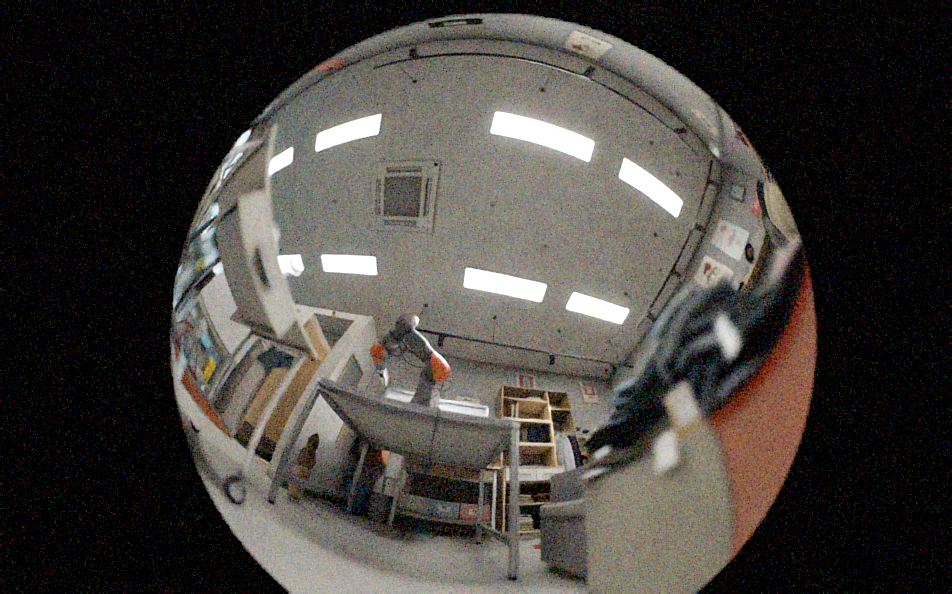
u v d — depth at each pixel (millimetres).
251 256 235
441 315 3171
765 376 91
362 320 2159
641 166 1385
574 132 1297
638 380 559
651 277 2437
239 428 658
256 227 214
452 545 996
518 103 1110
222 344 694
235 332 909
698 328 307
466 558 713
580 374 4087
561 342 3468
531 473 1898
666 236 1944
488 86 944
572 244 2291
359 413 1114
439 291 2869
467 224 2198
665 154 1126
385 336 1280
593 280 2613
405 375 3264
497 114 1214
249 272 265
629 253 2250
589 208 1935
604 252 2305
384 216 2035
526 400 2892
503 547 1044
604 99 849
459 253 2466
